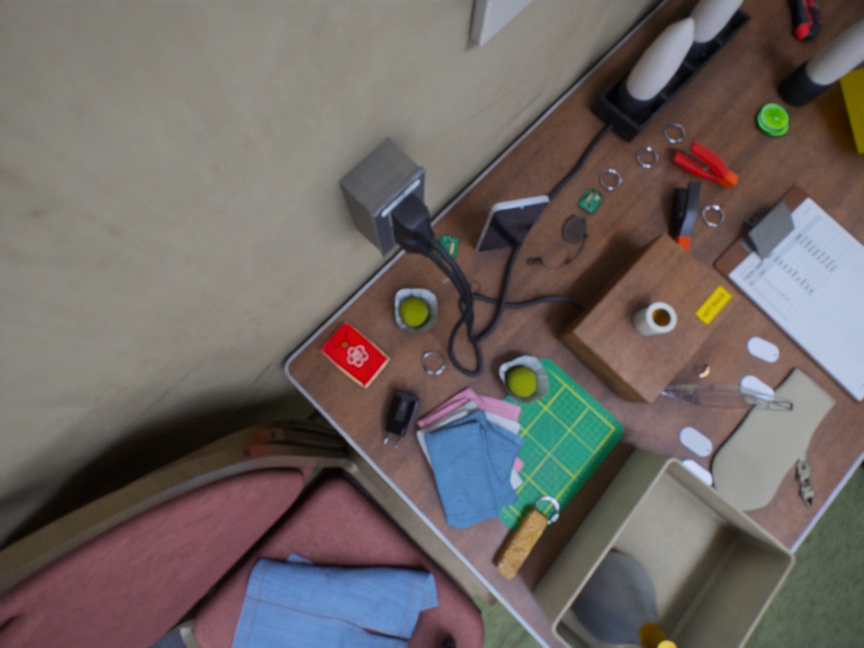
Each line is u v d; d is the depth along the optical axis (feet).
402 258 2.198
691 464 2.011
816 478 2.019
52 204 0.636
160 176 0.747
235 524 1.619
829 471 2.026
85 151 0.615
